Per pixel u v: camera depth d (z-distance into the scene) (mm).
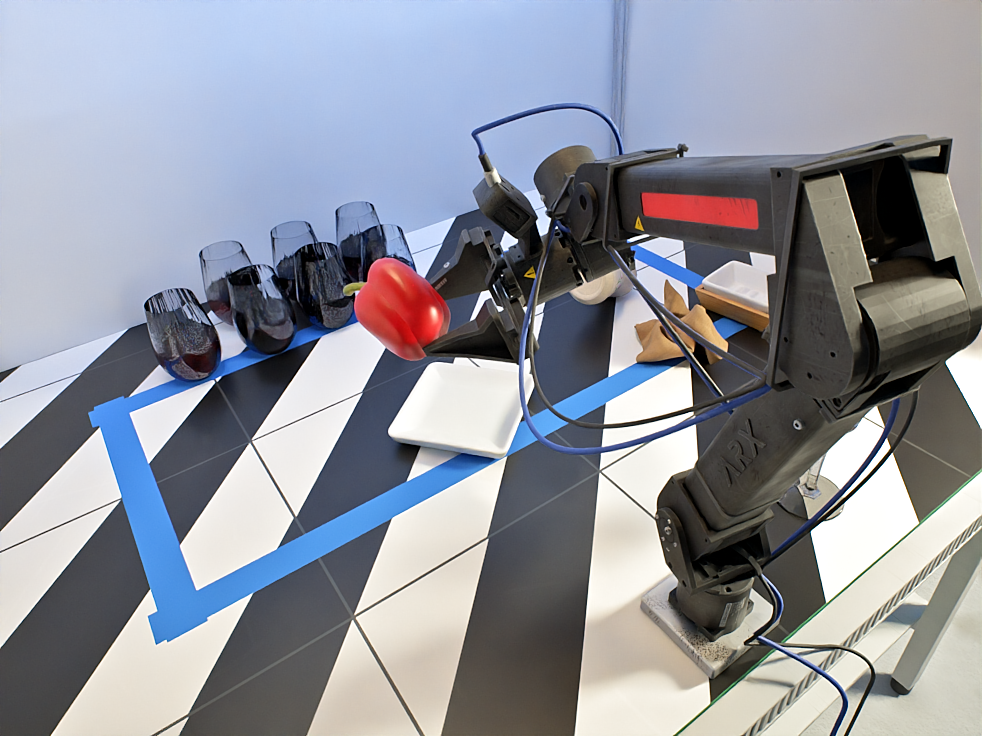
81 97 923
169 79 972
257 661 622
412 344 600
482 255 665
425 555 706
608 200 513
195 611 668
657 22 1303
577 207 562
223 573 703
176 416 912
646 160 508
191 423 899
